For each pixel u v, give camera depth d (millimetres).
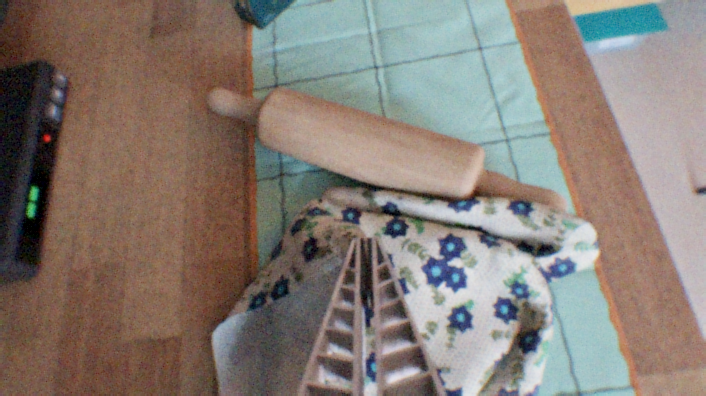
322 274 185
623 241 232
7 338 265
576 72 277
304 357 193
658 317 215
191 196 284
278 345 211
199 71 325
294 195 272
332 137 238
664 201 1186
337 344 130
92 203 294
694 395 200
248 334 238
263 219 269
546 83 277
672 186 1198
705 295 1080
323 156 245
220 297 254
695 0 1423
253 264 258
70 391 246
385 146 229
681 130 1257
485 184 225
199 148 298
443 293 216
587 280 227
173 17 352
